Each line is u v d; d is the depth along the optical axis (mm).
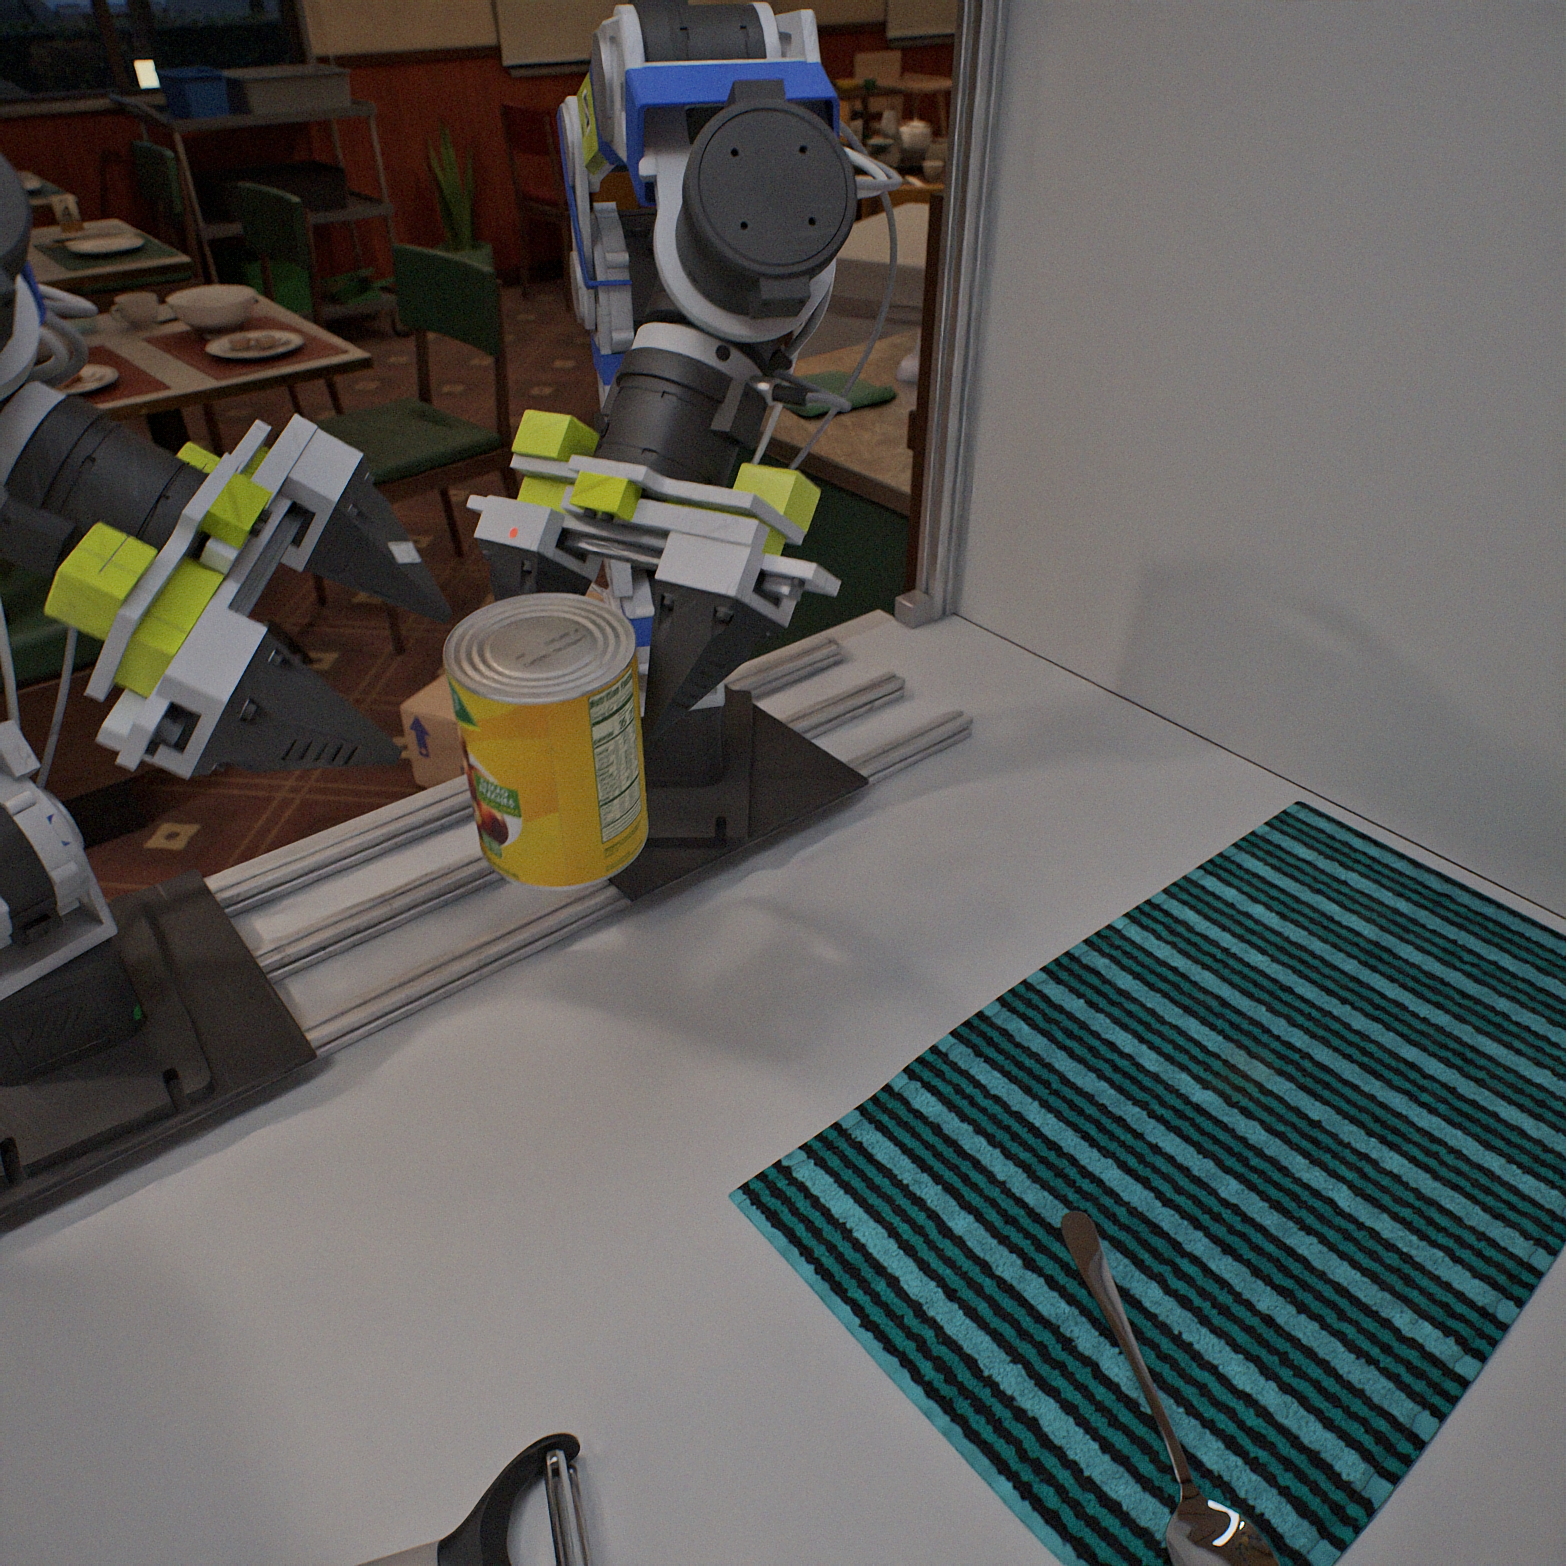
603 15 5659
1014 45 948
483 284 2745
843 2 6461
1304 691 960
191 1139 711
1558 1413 577
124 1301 627
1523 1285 627
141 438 432
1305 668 952
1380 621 889
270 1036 741
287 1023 750
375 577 509
